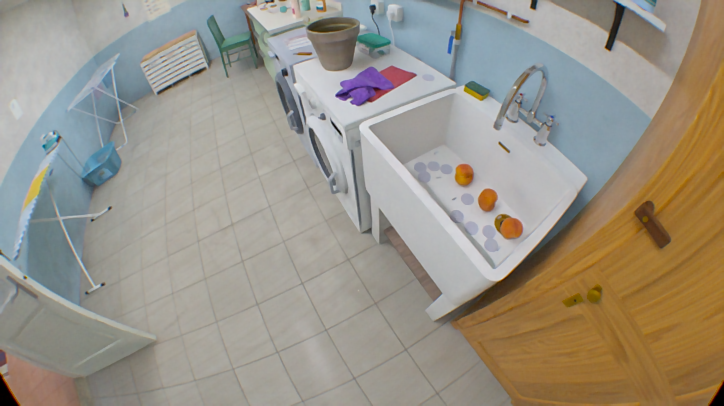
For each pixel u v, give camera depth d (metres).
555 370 0.451
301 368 1.029
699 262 0.102
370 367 1.033
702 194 0.102
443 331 1.126
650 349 0.165
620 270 0.254
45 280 0.712
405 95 0.966
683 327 0.105
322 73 1.118
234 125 2.300
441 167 1.085
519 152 0.790
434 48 1.110
